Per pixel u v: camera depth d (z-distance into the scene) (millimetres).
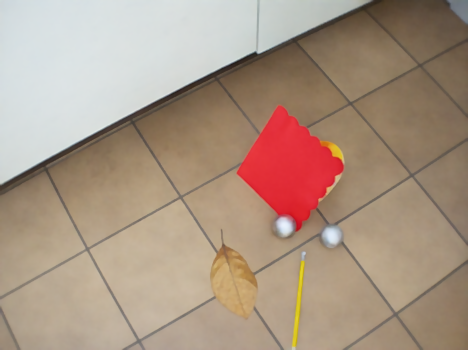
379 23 1330
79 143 1171
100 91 983
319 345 992
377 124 1199
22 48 807
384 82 1249
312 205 1060
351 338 996
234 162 1162
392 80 1251
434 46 1298
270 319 1016
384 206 1112
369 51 1289
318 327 1007
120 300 1035
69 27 830
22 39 794
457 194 1121
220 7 985
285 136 1072
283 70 1266
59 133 1006
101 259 1071
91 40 878
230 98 1233
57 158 1167
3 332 1005
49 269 1062
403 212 1106
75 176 1153
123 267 1064
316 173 1046
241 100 1230
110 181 1146
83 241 1088
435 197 1119
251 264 1064
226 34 1053
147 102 1082
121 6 857
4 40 775
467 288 1031
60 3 784
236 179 1144
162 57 1006
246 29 1074
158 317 1020
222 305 1029
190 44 1020
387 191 1127
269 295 1036
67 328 1010
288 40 1299
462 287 1032
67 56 874
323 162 1034
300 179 1068
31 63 841
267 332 1005
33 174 1157
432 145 1174
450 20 1337
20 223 1107
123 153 1175
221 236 1087
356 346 989
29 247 1083
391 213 1105
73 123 1008
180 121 1208
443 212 1104
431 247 1071
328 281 1046
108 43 904
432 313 1012
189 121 1208
